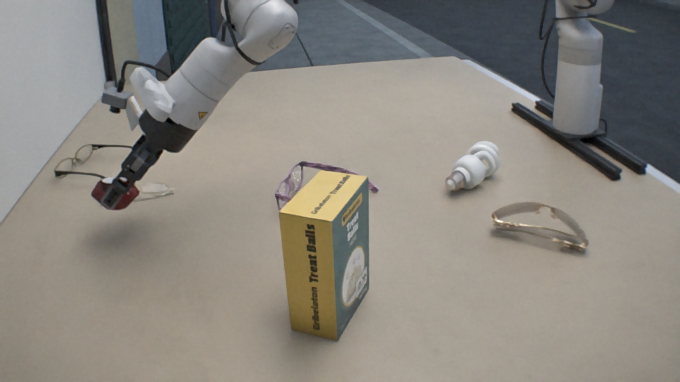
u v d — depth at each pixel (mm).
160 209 809
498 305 546
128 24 2157
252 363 487
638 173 811
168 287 612
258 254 681
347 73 1568
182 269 650
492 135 1037
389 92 1359
